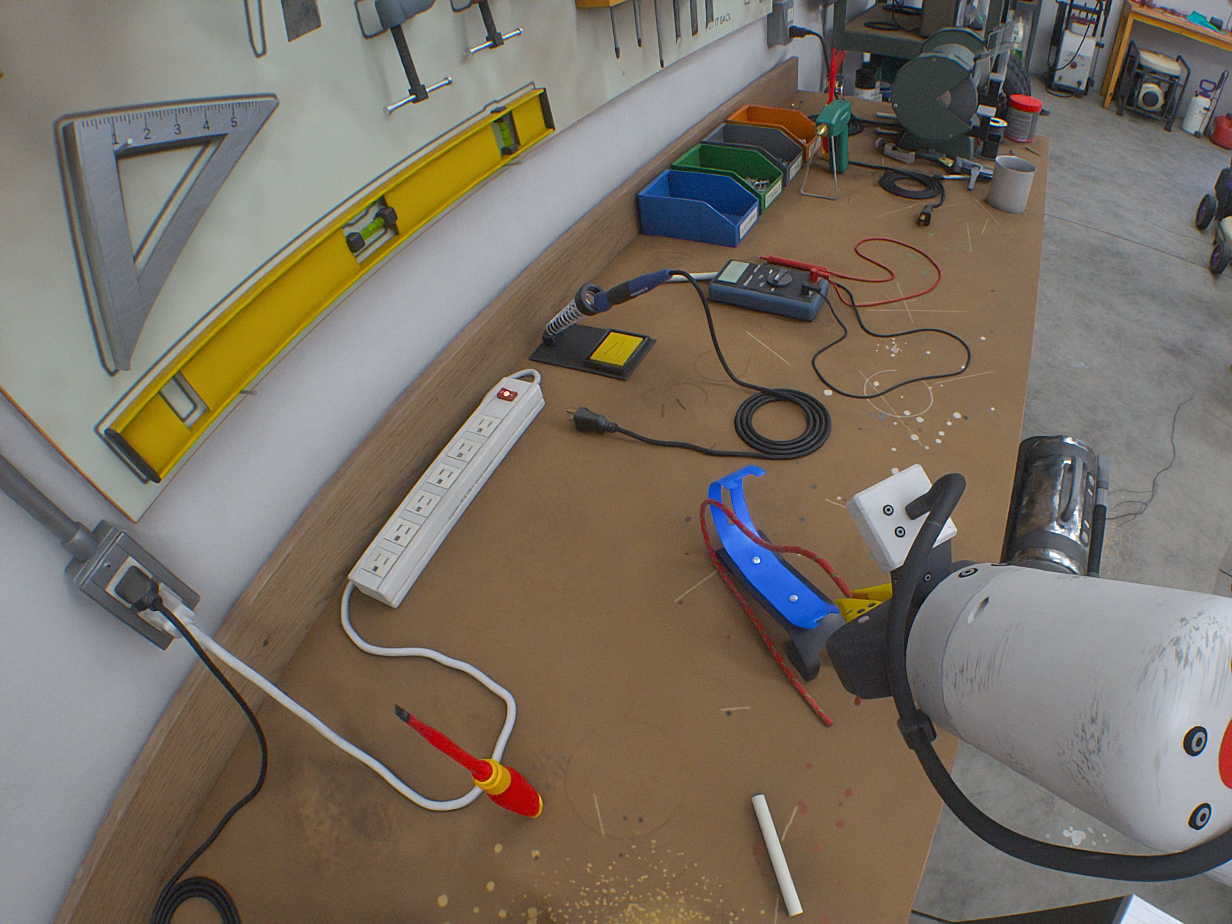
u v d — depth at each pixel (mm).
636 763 529
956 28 1090
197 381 403
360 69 431
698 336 827
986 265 927
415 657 584
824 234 971
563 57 666
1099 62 3959
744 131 1092
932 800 506
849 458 706
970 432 726
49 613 340
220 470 477
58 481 328
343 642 592
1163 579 1645
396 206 532
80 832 381
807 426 733
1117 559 1685
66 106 227
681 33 876
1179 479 1845
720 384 774
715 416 744
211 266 387
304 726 543
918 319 844
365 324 588
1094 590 184
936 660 234
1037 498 1508
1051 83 3997
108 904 384
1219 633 138
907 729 257
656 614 606
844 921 456
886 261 926
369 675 573
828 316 847
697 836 496
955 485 230
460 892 467
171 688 471
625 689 566
